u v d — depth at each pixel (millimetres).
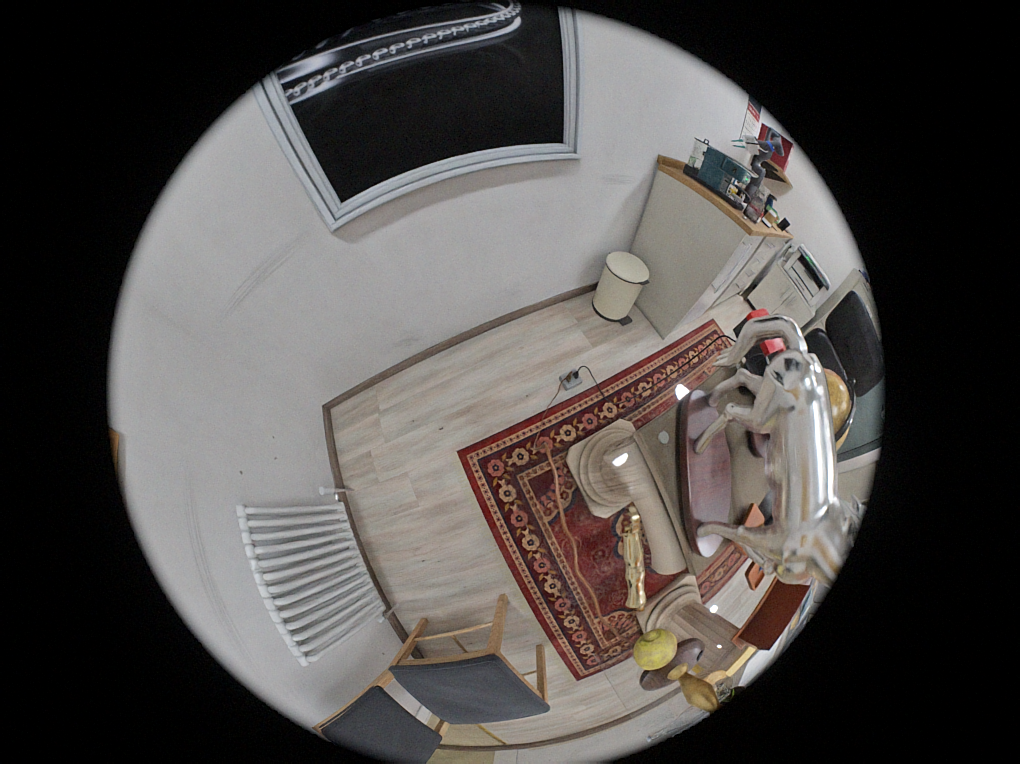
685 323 1114
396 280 761
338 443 1155
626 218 847
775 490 98
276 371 771
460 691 285
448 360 1263
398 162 381
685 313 912
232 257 293
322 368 940
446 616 768
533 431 1071
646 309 1197
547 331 1264
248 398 617
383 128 267
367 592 686
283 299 546
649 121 319
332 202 377
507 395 1154
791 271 564
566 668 558
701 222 542
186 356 287
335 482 1002
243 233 270
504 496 977
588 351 1194
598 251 1031
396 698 278
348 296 709
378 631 592
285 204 304
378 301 804
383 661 450
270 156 152
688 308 877
